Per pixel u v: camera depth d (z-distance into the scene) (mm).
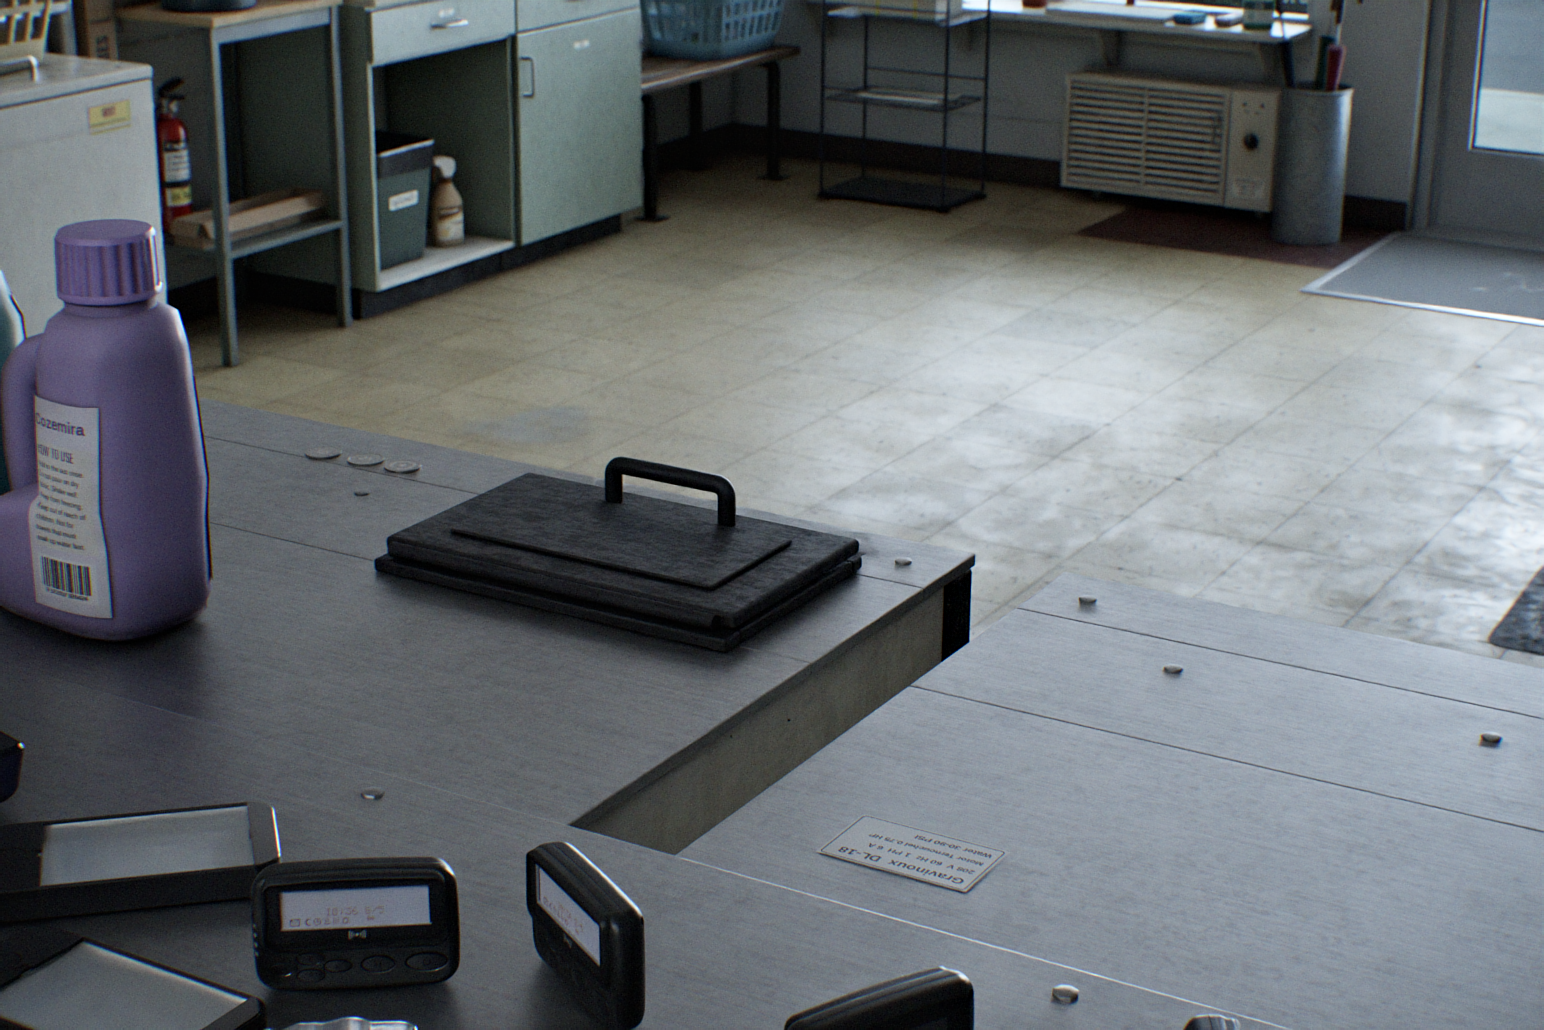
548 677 1311
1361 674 1322
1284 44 7770
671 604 1365
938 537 5291
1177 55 8296
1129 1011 968
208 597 1416
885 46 8842
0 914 1023
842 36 8919
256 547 1494
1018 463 5769
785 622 1387
